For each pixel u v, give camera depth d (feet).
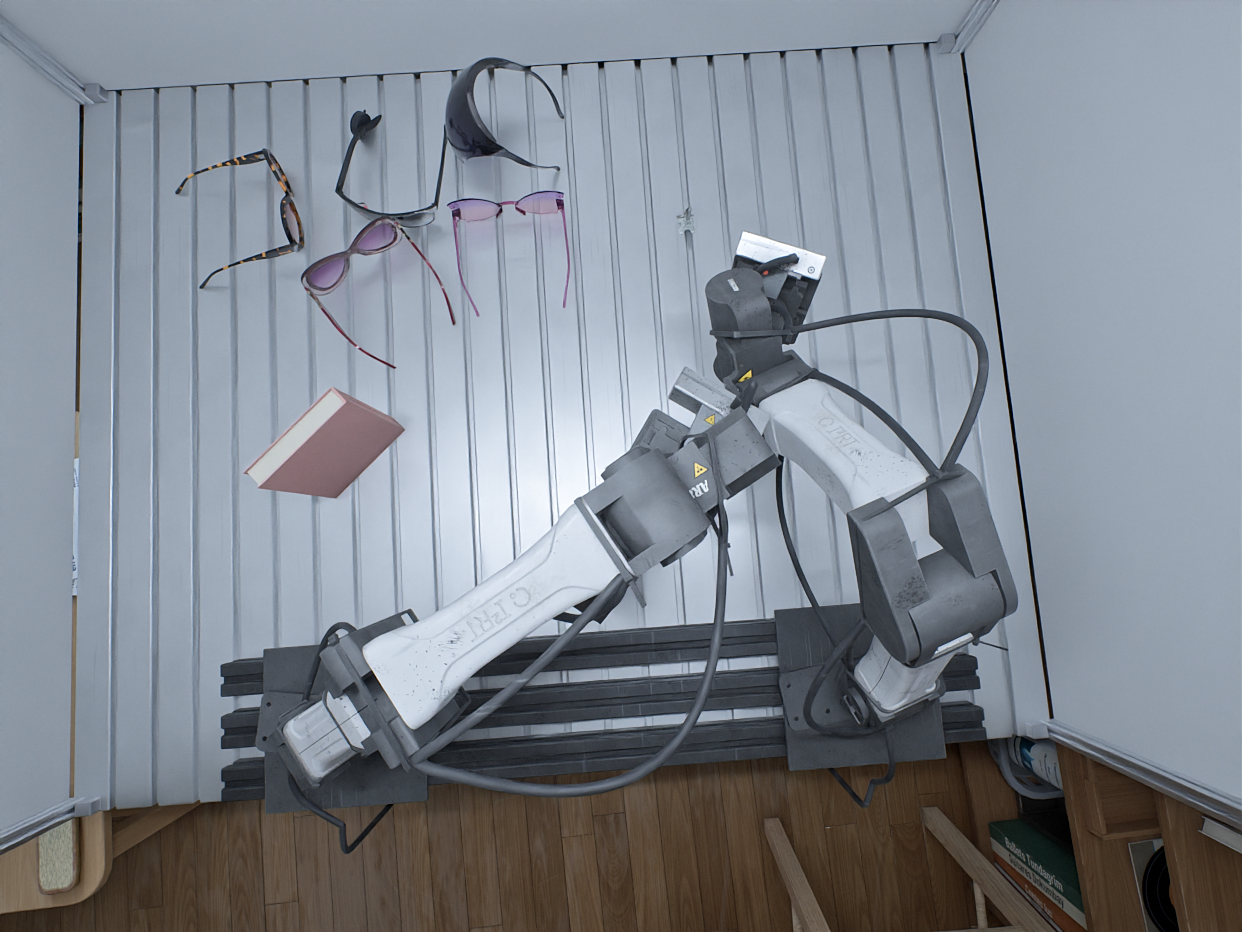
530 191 3.066
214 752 2.787
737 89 3.132
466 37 2.929
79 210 5.180
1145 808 3.637
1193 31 1.954
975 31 3.031
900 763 5.063
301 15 2.746
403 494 2.911
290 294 2.999
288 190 3.016
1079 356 2.530
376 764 2.645
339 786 2.635
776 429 1.986
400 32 2.874
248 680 2.714
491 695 2.701
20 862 3.678
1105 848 3.637
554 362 2.982
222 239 3.022
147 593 2.852
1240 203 1.847
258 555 2.875
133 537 2.876
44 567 2.719
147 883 4.902
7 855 3.681
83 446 2.915
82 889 3.668
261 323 2.983
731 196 3.076
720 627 1.554
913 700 2.124
